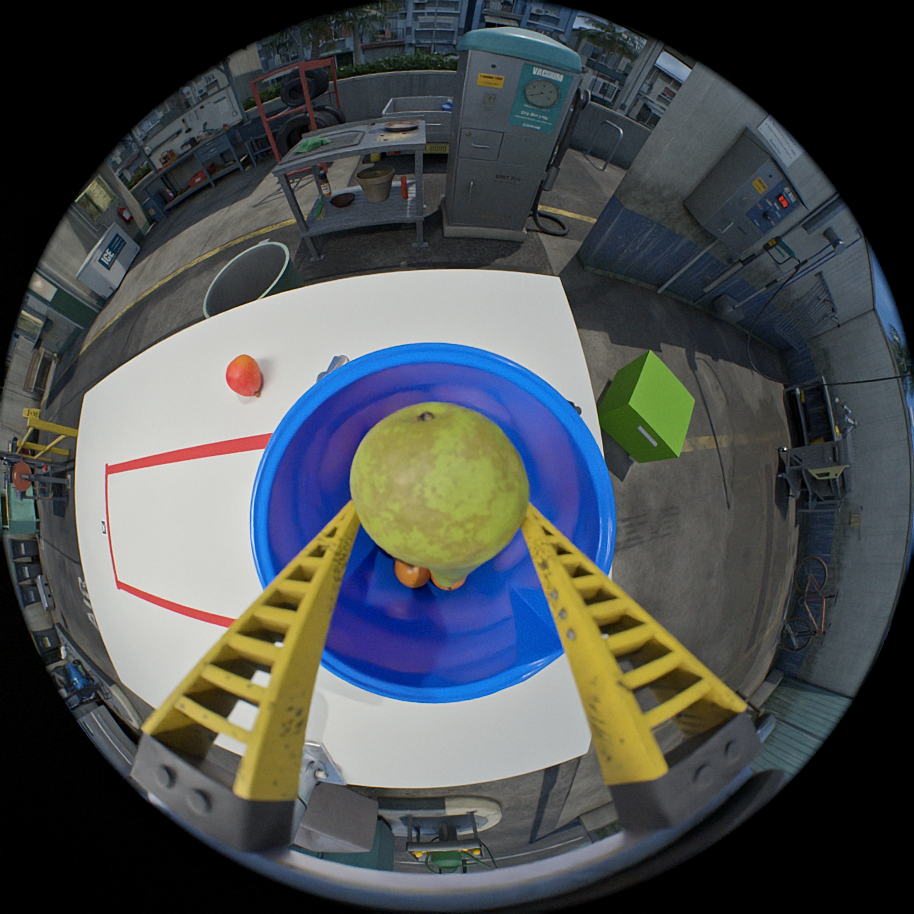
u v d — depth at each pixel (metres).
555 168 0.855
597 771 1.035
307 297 0.441
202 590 0.345
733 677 1.262
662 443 0.999
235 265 0.551
